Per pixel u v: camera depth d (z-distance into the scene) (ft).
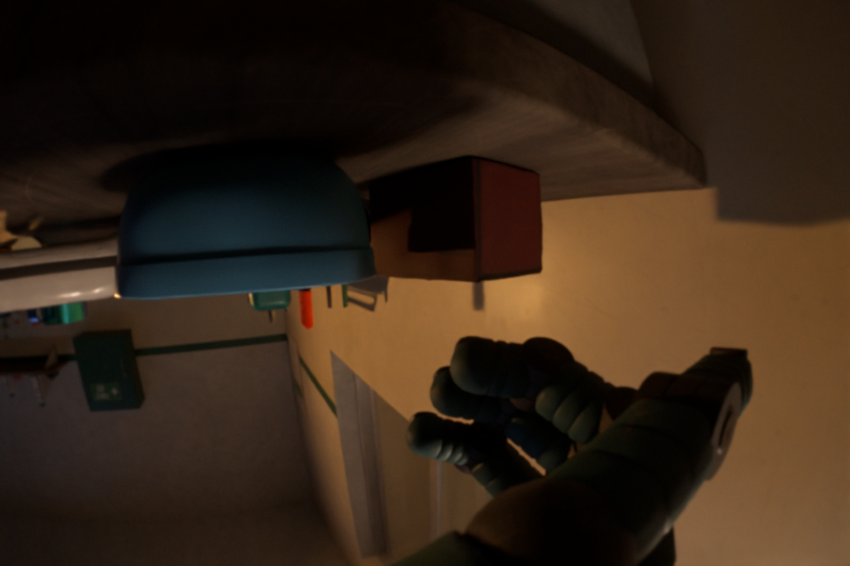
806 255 0.353
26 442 3.603
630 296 0.763
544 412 0.245
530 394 0.256
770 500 0.355
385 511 3.690
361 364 2.610
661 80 0.587
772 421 0.404
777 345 0.417
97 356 4.394
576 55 0.391
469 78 0.227
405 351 1.916
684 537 0.538
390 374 2.132
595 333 0.866
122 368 4.569
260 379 6.477
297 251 0.305
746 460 0.444
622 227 0.768
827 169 0.280
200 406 5.871
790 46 0.267
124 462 4.955
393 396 2.123
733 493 0.452
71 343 4.446
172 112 0.203
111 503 4.662
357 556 3.959
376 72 0.200
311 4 0.166
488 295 1.268
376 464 3.683
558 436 0.264
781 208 0.396
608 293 0.823
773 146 0.385
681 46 0.510
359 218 0.364
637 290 0.744
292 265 0.301
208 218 0.278
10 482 3.083
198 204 0.275
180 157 0.318
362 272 0.354
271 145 0.336
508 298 1.174
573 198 0.862
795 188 0.359
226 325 6.100
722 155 0.501
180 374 5.664
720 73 0.448
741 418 0.477
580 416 0.221
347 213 0.344
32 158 0.178
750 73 0.382
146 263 0.261
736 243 0.503
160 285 0.261
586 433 0.216
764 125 0.392
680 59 0.525
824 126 0.261
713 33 0.424
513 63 0.246
